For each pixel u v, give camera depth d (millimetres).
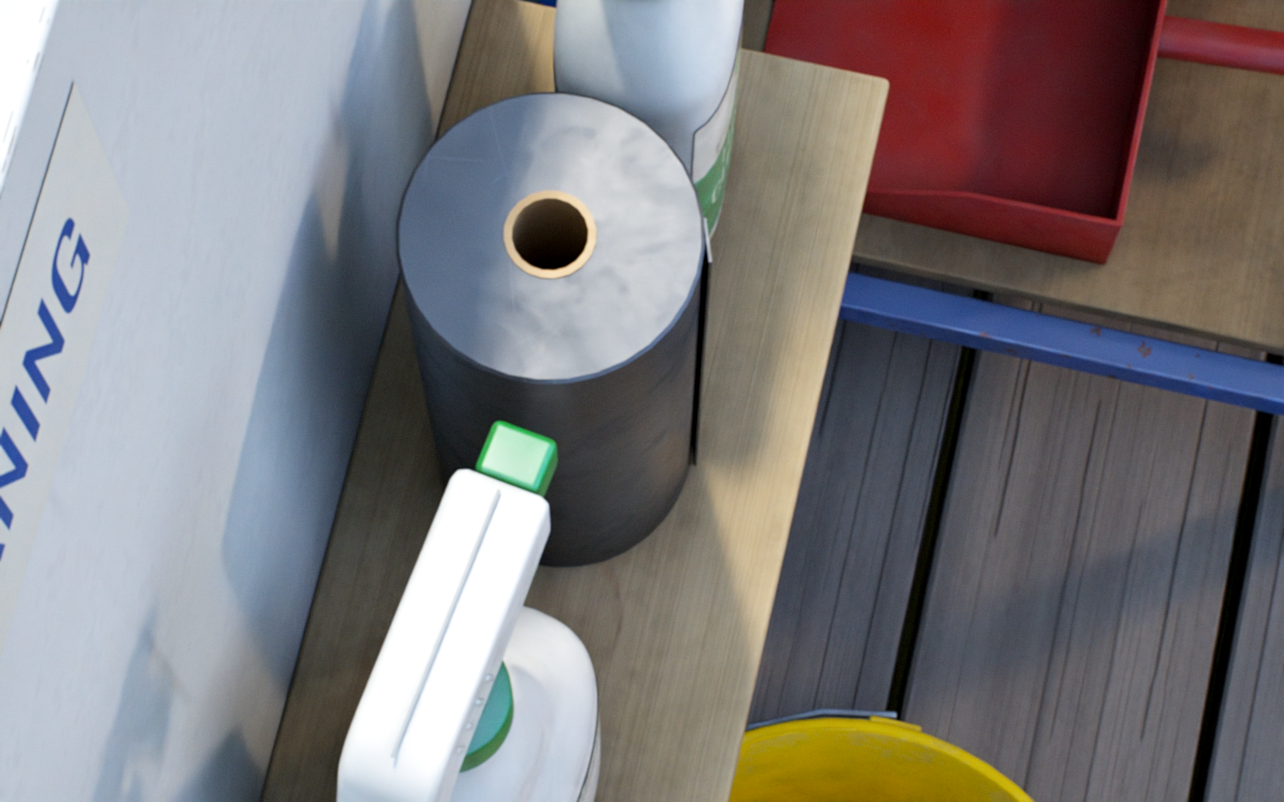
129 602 754
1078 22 1889
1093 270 1850
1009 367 2045
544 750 879
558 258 904
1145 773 1972
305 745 1020
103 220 646
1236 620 2001
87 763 747
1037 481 2024
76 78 602
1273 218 1859
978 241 1855
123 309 682
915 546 2015
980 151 1867
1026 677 1989
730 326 1059
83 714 731
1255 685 1987
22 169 579
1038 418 2035
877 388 2043
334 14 848
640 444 929
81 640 712
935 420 2037
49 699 694
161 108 676
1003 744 1978
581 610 1032
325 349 952
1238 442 2031
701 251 855
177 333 741
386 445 1048
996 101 1876
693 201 859
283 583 970
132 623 763
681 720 1022
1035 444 2031
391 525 1040
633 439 919
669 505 1031
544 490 778
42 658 679
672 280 852
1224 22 1893
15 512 627
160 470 756
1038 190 1860
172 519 783
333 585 1035
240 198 779
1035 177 1862
